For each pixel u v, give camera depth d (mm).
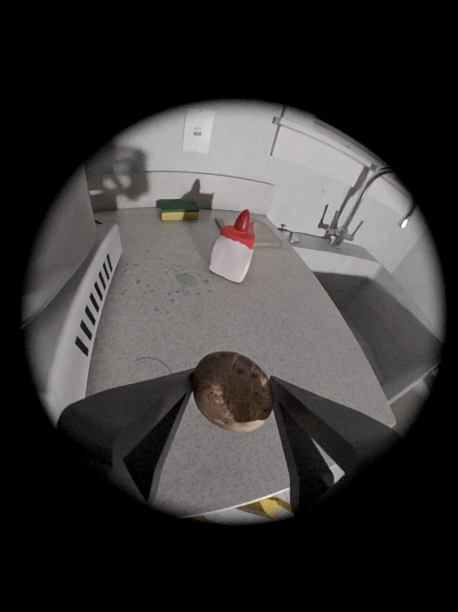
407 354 554
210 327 225
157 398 57
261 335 232
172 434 72
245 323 240
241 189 451
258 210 513
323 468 57
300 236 604
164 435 67
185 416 154
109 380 157
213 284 276
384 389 444
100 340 181
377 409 186
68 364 109
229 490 117
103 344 179
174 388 71
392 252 822
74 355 119
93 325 162
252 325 240
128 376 165
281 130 338
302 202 539
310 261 591
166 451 65
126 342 188
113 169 340
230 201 474
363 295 775
